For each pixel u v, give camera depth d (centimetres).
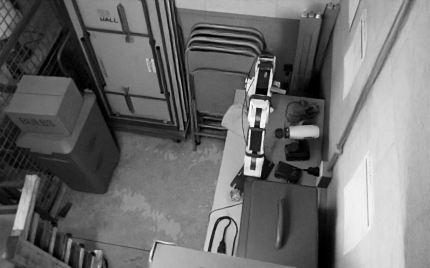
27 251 141.0
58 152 203.3
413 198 68.2
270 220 122.2
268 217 122.7
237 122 193.9
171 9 216.9
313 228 120.5
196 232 255.4
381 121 94.3
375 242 86.4
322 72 230.4
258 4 208.9
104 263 236.5
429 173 63.0
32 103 192.8
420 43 75.0
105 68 245.3
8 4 214.6
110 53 234.0
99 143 240.1
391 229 77.3
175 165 282.8
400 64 85.7
